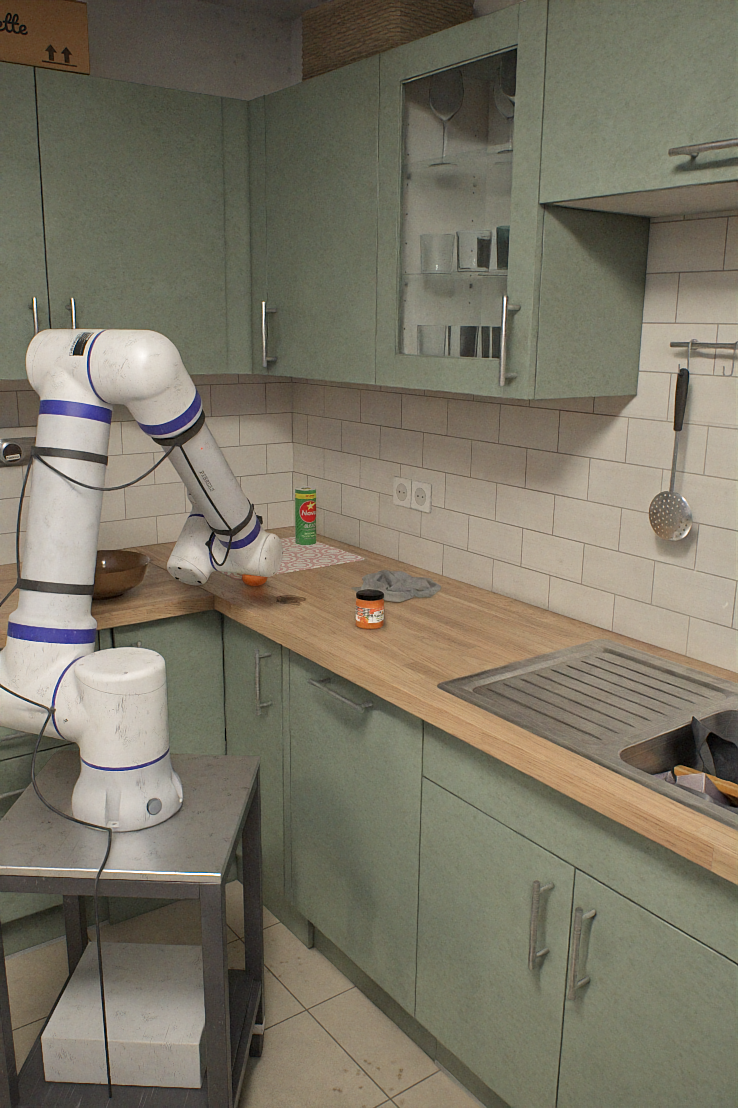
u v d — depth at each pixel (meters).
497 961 1.742
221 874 1.523
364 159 2.128
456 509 2.540
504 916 1.708
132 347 1.631
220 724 2.550
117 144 2.311
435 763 1.815
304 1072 2.042
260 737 2.401
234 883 2.738
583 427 2.143
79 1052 1.706
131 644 2.346
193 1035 1.711
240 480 3.087
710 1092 1.375
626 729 1.641
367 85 2.083
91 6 2.523
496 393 1.888
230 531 1.985
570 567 2.234
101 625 2.248
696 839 1.288
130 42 2.603
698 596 1.954
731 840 1.278
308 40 2.291
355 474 2.902
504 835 1.677
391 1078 2.028
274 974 2.353
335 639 2.082
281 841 2.385
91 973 1.872
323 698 2.122
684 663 1.957
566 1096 1.635
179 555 2.125
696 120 1.448
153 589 2.455
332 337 2.325
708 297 1.841
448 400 2.506
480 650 2.022
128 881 1.527
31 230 2.234
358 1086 2.005
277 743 2.331
